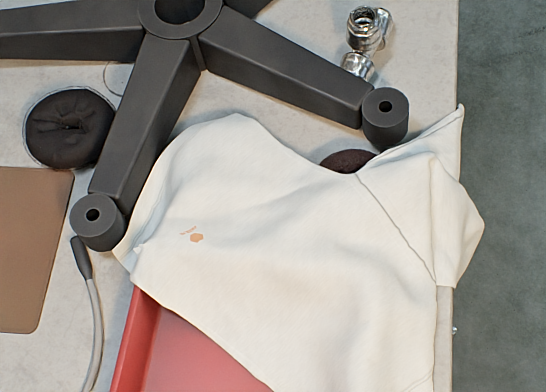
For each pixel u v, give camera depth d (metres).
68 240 0.753
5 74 0.847
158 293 0.680
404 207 0.678
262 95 0.799
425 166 0.684
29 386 0.695
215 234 0.692
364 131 0.732
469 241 0.736
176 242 0.685
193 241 0.684
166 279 0.684
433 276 0.685
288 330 0.680
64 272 0.739
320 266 0.658
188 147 0.740
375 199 0.682
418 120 0.766
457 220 0.705
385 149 0.757
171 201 0.718
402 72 0.792
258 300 0.685
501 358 1.600
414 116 0.769
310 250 0.666
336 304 0.661
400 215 0.680
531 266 1.676
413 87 0.783
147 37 0.774
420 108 0.772
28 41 0.802
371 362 0.624
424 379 0.648
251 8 0.823
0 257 0.749
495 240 1.709
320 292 0.663
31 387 0.695
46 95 0.829
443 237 0.703
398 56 0.801
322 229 0.677
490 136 1.819
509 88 1.868
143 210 0.741
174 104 0.767
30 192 0.776
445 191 0.701
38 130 0.774
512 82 1.874
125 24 0.784
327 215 0.681
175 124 0.783
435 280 0.685
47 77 0.839
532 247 1.693
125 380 0.651
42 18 0.799
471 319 1.641
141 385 0.679
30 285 0.733
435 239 0.702
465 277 1.681
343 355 0.634
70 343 0.708
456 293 1.668
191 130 0.758
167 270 0.685
